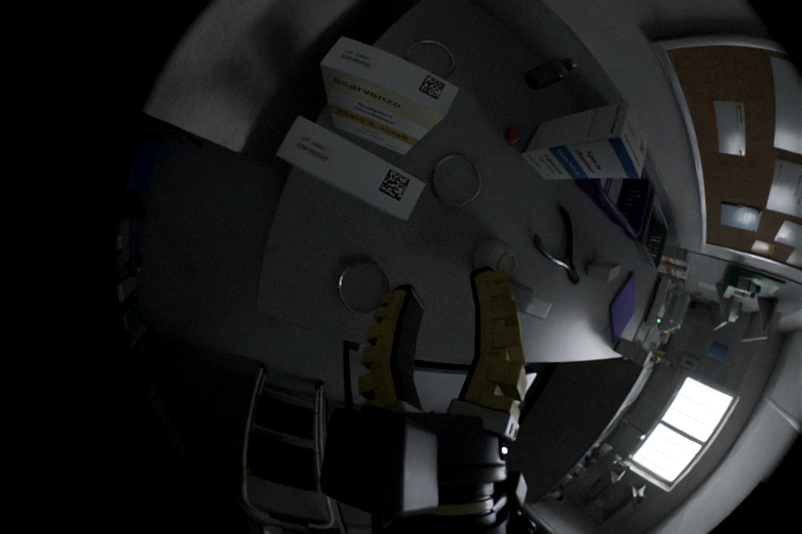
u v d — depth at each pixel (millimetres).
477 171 308
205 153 461
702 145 287
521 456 1802
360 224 247
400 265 283
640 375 1366
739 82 100
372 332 103
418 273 298
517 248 376
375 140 224
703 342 1321
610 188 444
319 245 226
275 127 222
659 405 1417
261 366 784
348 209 236
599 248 515
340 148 109
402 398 74
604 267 458
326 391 1057
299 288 219
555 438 1654
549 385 2001
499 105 304
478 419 59
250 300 767
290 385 922
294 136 92
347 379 699
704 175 355
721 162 278
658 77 234
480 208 326
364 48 95
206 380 521
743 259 496
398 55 214
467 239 325
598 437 1343
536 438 1802
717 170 307
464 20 237
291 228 204
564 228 429
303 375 969
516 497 80
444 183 291
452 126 278
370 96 125
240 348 728
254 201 718
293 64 162
